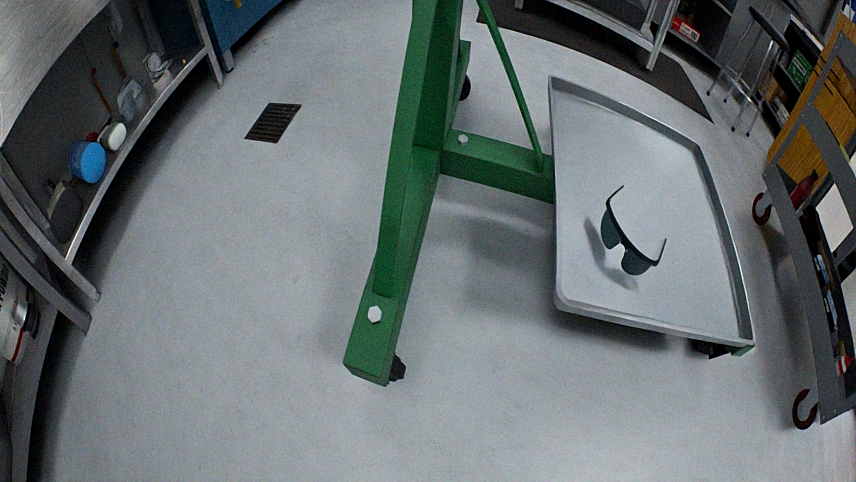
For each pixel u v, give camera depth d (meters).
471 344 0.567
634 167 0.582
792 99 1.154
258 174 0.764
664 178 0.576
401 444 0.474
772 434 0.369
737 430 0.414
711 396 0.475
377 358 0.388
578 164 0.571
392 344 0.421
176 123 0.928
